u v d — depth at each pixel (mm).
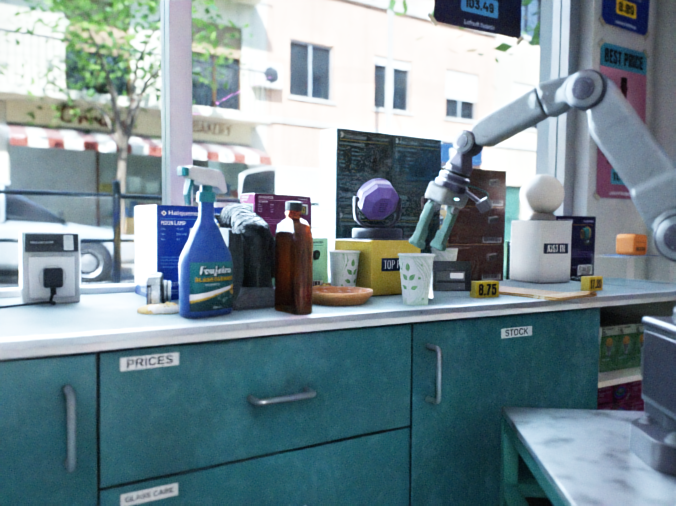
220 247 1085
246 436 1039
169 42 1537
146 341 930
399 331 1201
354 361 1148
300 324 1067
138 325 973
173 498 978
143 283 1380
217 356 1004
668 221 943
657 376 974
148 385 948
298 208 1119
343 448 1144
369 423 1173
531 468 1004
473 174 1871
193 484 994
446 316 1248
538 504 1532
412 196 1766
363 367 1160
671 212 946
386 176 1712
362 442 1167
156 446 959
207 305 1060
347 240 1499
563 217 2111
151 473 957
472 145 1187
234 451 1029
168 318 1051
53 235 1222
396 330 1197
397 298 1398
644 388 1019
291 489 1090
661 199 959
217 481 1016
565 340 1464
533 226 1870
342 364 1134
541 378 1426
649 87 2499
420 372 1234
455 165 1210
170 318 1051
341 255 1395
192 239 1059
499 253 1945
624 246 1900
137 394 940
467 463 1314
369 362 1167
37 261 1211
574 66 2342
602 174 2364
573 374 1486
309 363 1097
